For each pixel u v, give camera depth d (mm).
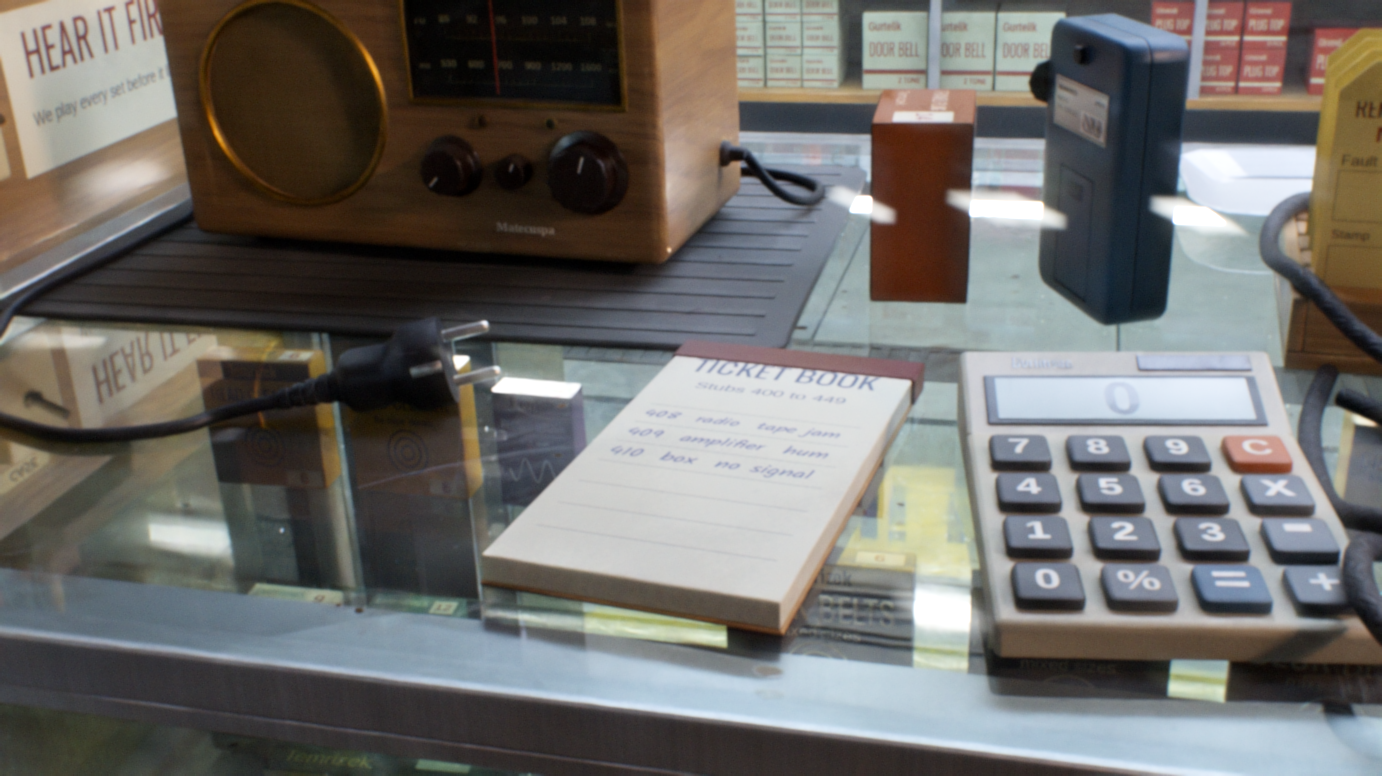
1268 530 459
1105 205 649
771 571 464
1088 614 431
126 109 929
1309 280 600
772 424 563
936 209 687
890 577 662
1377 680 622
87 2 887
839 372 605
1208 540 455
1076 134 667
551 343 674
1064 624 428
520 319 695
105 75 907
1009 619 431
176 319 717
